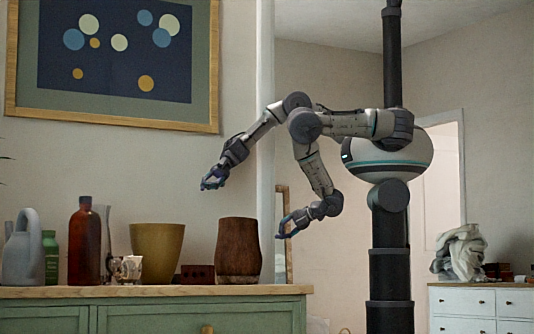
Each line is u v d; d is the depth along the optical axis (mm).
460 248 6236
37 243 2033
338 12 6619
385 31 2532
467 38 6962
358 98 7677
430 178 7786
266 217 2716
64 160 2434
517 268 6365
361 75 7721
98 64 2499
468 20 6834
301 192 7277
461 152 6916
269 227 2719
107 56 2515
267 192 2728
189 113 2626
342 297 7365
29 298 1996
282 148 7232
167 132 2598
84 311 2055
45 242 2280
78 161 2453
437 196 7800
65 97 2440
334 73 7578
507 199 6491
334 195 2331
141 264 2222
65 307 2035
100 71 2500
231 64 2732
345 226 7459
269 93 2772
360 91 7696
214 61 2674
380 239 2435
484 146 6727
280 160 7210
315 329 4407
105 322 2078
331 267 7343
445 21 6859
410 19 6804
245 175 2714
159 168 2573
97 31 2508
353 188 7544
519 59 6476
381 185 2417
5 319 1971
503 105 6585
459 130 6953
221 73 2711
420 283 7605
